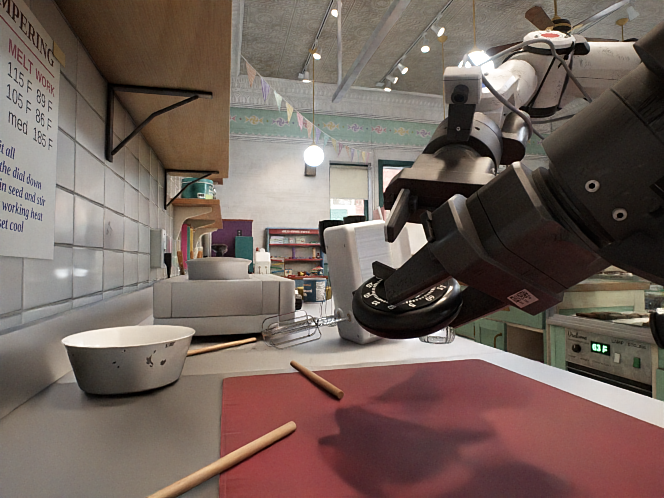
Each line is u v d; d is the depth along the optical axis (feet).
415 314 0.950
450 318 0.969
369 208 23.748
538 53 2.151
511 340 7.388
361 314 1.017
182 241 6.143
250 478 0.833
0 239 1.324
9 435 1.063
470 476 0.833
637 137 0.628
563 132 0.741
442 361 1.800
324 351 2.069
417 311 0.955
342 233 2.199
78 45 2.041
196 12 1.819
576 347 5.762
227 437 1.030
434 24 15.486
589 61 2.199
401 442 0.996
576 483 0.800
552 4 14.981
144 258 3.733
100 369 1.337
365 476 0.838
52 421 1.161
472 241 0.778
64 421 1.161
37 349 1.393
